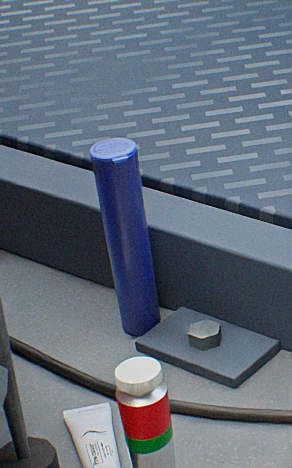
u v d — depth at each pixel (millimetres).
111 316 649
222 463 545
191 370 601
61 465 553
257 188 642
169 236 622
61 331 642
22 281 686
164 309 651
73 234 669
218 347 608
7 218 698
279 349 609
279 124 702
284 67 769
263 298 602
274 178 649
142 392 476
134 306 623
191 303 636
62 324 647
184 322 628
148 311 626
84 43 831
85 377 598
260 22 835
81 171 684
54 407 589
